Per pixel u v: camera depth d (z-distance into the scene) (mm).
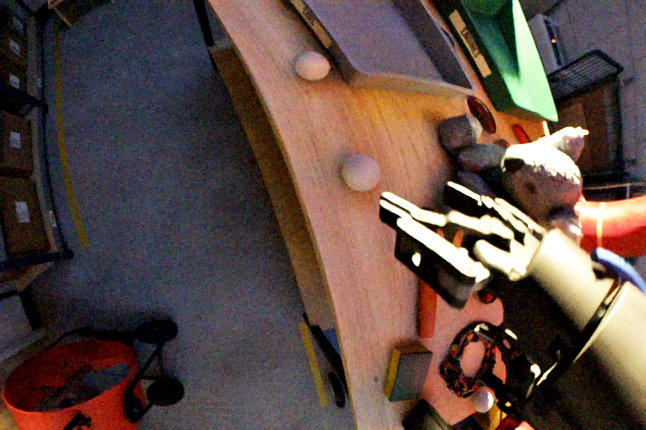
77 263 1062
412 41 132
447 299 105
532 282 67
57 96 628
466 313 299
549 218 109
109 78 662
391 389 318
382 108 201
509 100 117
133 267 1088
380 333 308
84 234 1010
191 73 727
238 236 1056
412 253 130
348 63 150
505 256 86
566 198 76
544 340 65
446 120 176
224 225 1036
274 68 183
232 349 1248
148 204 985
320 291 930
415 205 248
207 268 1104
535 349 73
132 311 1166
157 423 1424
